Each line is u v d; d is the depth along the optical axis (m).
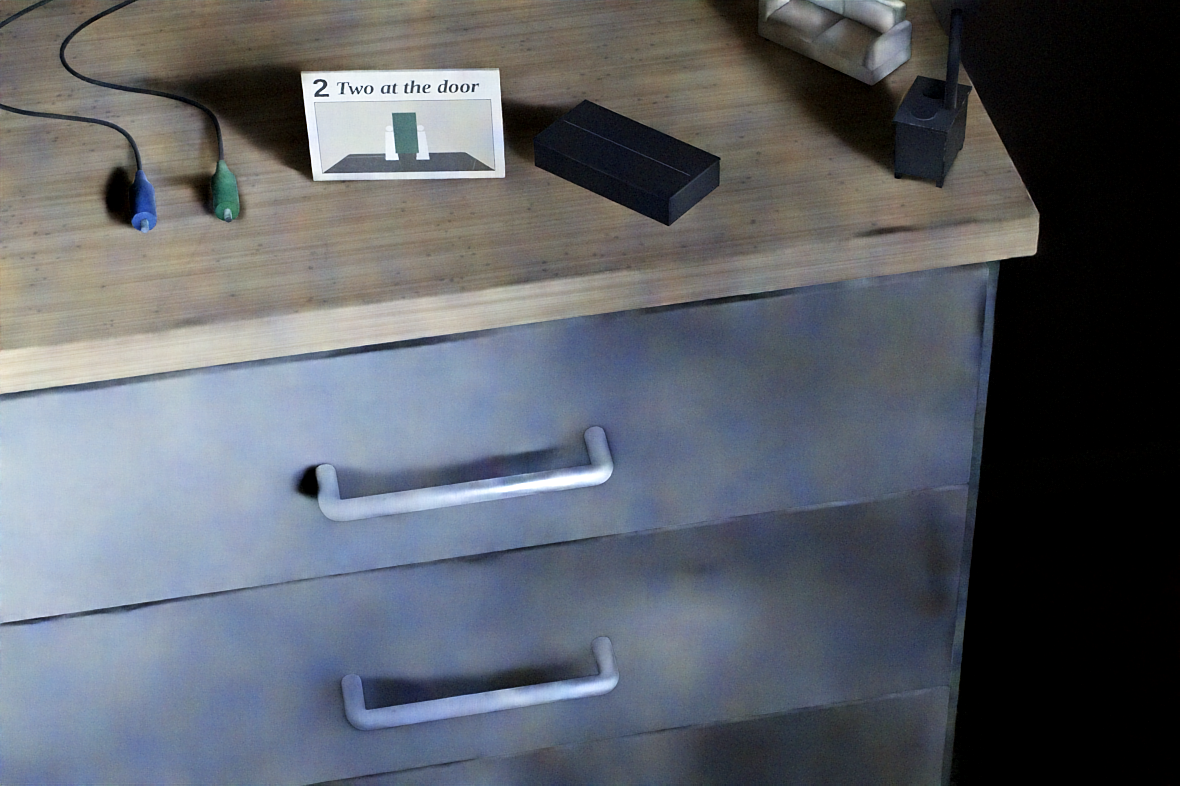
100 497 1.216
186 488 1.222
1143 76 1.812
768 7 1.302
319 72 1.198
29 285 1.182
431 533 1.269
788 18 1.300
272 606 1.281
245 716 1.327
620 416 1.242
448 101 1.207
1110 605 1.881
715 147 1.250
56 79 1.306
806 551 1.324
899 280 1.220
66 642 1.272
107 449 1.198
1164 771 1.775
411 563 1.283
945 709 1.423
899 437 1.285
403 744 1.362
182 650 1.289
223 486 1.225
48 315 1.166
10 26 1.344
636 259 1.186
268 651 1.301
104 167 1.249
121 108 1.286
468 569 1.289
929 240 1.202
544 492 1.221
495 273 1.181
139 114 1.282
